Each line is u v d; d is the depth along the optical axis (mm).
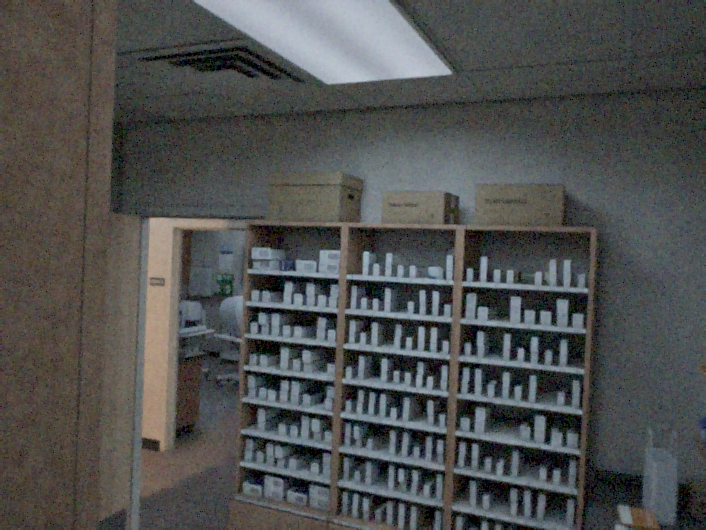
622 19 1884
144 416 5696
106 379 3561
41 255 313
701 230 2561
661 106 2622
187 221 5487
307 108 3211
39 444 317
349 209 3011
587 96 2736
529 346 2832
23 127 300
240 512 3018
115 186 3793
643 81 2499
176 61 2493
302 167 3317
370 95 2901
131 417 3764
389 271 2787
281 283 3359
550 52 2205
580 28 1970
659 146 2625
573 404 2479
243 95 3000
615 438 2691
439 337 2752
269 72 2590
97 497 357
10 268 297
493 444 2897
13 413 302
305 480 3297
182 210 3621
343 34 2085
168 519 4216
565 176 2778
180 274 5671
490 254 2905
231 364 10091
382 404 2800
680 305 2592
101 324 353
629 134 2672
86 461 348
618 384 2687
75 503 343
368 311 2806
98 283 350
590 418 2732
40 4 305
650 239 2638
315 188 2944
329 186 2917
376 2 1811
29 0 300
